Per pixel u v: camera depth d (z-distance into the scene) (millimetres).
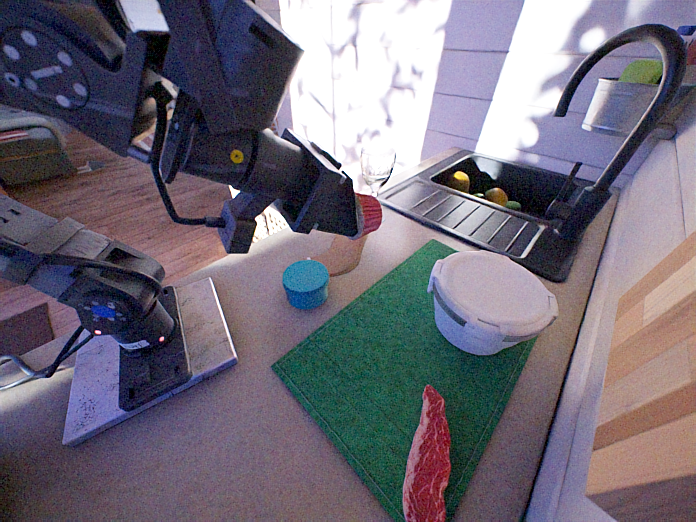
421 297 449
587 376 305
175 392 322
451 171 946
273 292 458
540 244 568
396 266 515
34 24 127
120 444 285
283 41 151
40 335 1366
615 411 169
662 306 190
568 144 854
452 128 1083
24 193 2581
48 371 313
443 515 236
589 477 156
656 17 633
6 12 130
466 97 998
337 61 1319
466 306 317
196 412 310
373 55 1172
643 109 586
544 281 489
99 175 2936
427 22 968
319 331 394
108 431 294
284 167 225
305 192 250
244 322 409
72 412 294
